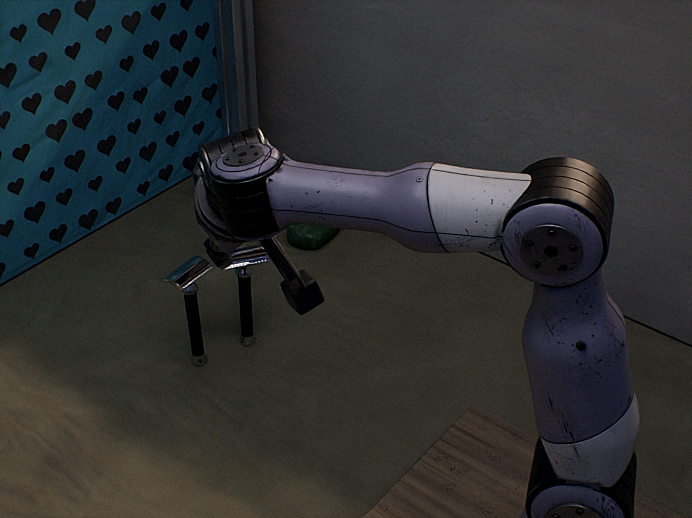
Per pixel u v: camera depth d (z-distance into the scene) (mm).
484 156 1355
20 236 1263
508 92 1280
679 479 1021
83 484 1009
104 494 999
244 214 645
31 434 1062
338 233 1362
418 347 1178
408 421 1082
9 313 1221
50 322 1208
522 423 1082
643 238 1256
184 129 1429
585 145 1245
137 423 1076
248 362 1155
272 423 1078
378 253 1326
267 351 1170
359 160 1513
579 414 651
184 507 987
